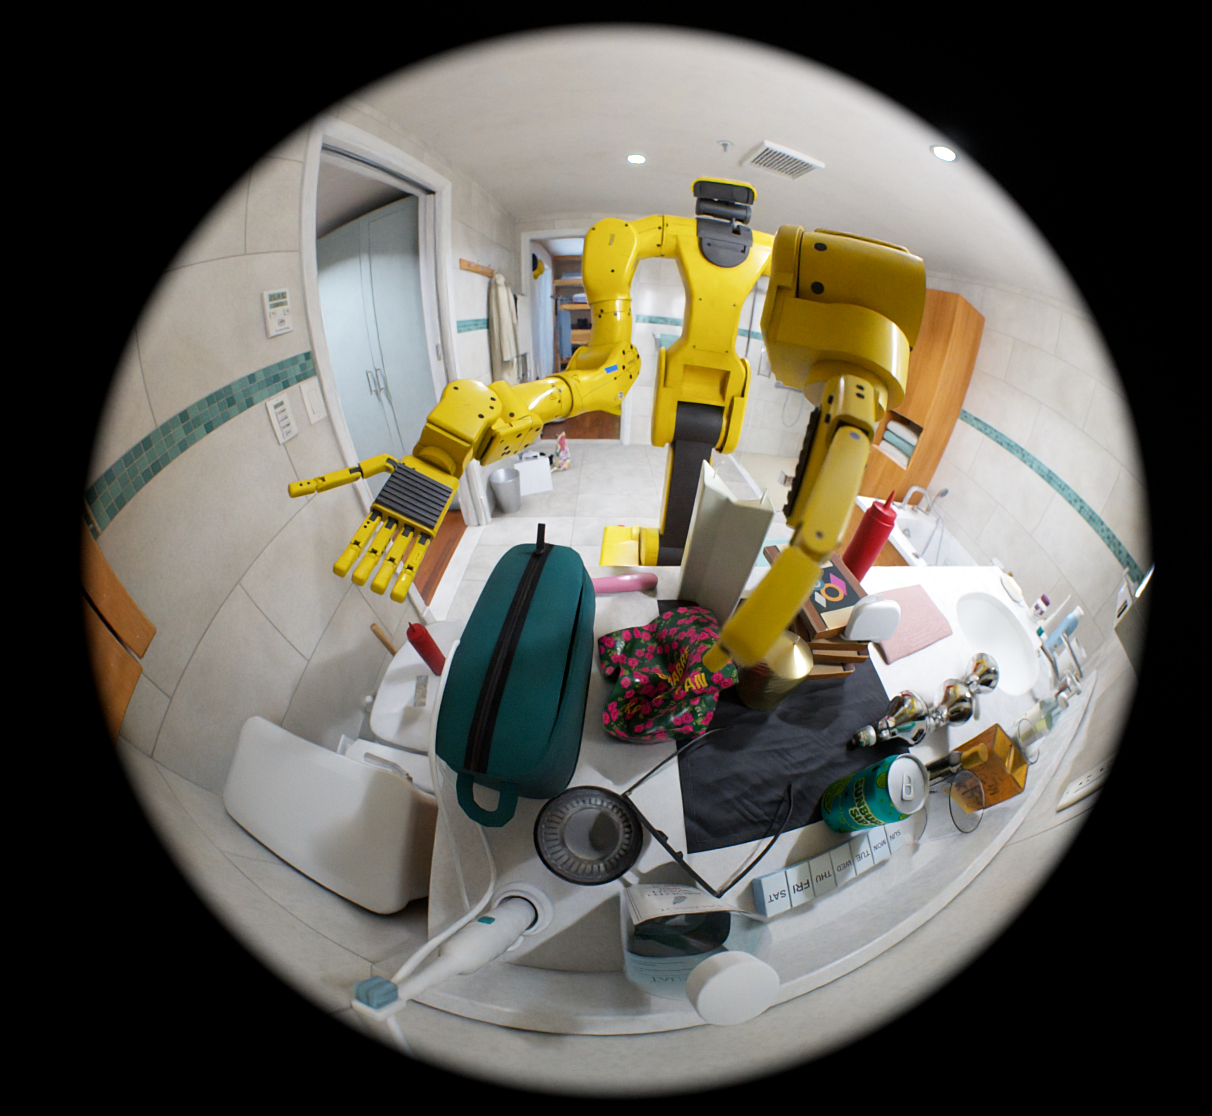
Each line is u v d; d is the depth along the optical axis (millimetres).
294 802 207
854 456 76
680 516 889
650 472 2637
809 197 763
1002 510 898
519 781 192
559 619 271
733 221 369
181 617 196
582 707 320
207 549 270
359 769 282
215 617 285
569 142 587
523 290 2019
